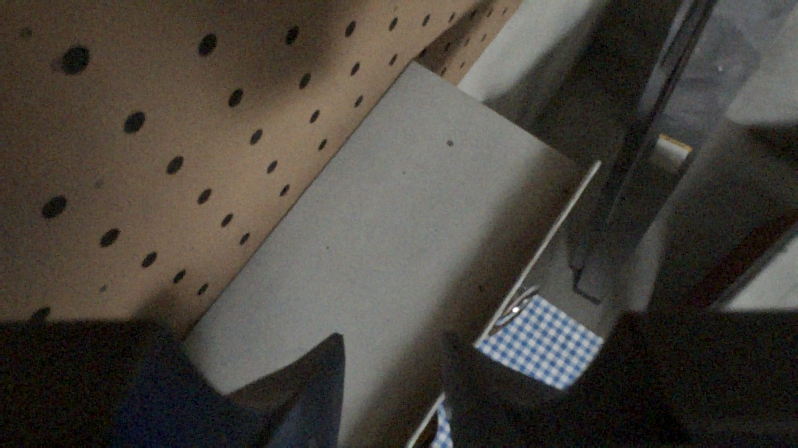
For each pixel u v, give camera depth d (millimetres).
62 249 135
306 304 238
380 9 208
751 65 619
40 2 93
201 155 163
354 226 248
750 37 594
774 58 1341
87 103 114
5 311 130
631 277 1451
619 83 1611
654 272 1455
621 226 1052
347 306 238
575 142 1558
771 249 1185
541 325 521
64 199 125
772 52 1331
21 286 130
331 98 218
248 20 144
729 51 622
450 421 141
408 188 253
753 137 1564
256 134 184
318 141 233
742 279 1160
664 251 1471
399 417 226
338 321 237
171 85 133
